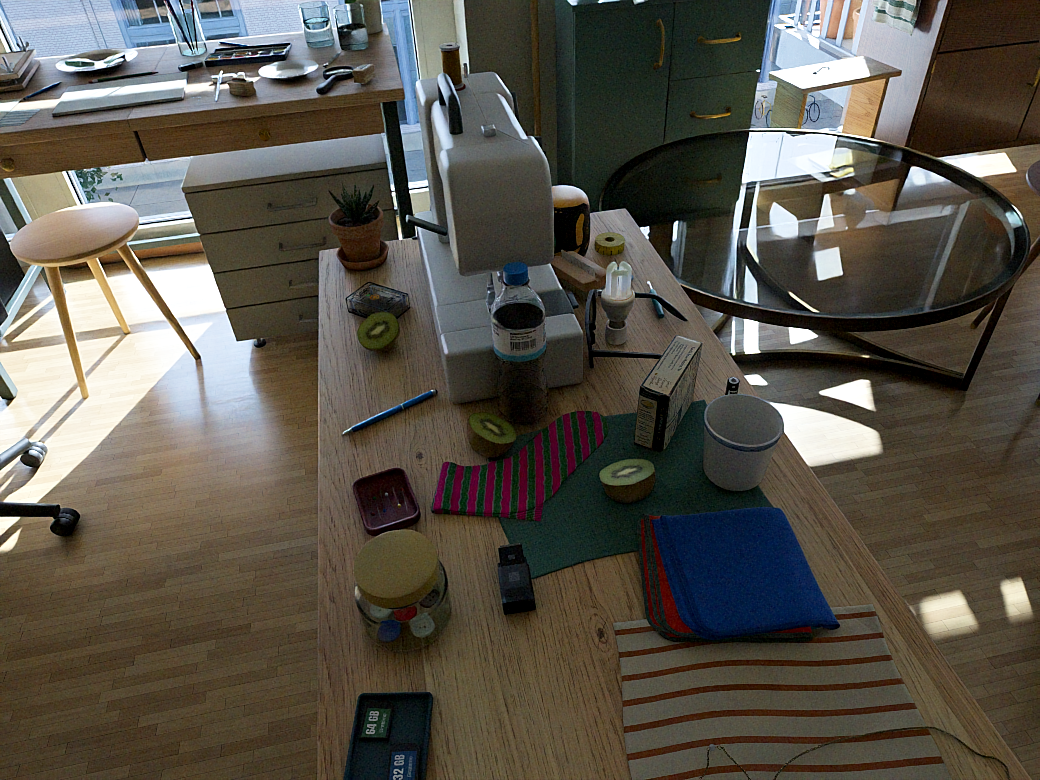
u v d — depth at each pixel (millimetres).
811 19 4461
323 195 1999
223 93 1849
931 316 1586
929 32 2502
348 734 617
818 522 764
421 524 786
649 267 1162
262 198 1971
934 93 2601
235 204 1966
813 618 661
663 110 2481
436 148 934
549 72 2461
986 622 1481
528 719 620
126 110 1784
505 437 837
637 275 1146
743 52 2413
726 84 2469
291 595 1605
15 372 2273
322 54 2070
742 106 2529
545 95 2505
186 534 1750
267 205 1985
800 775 576
